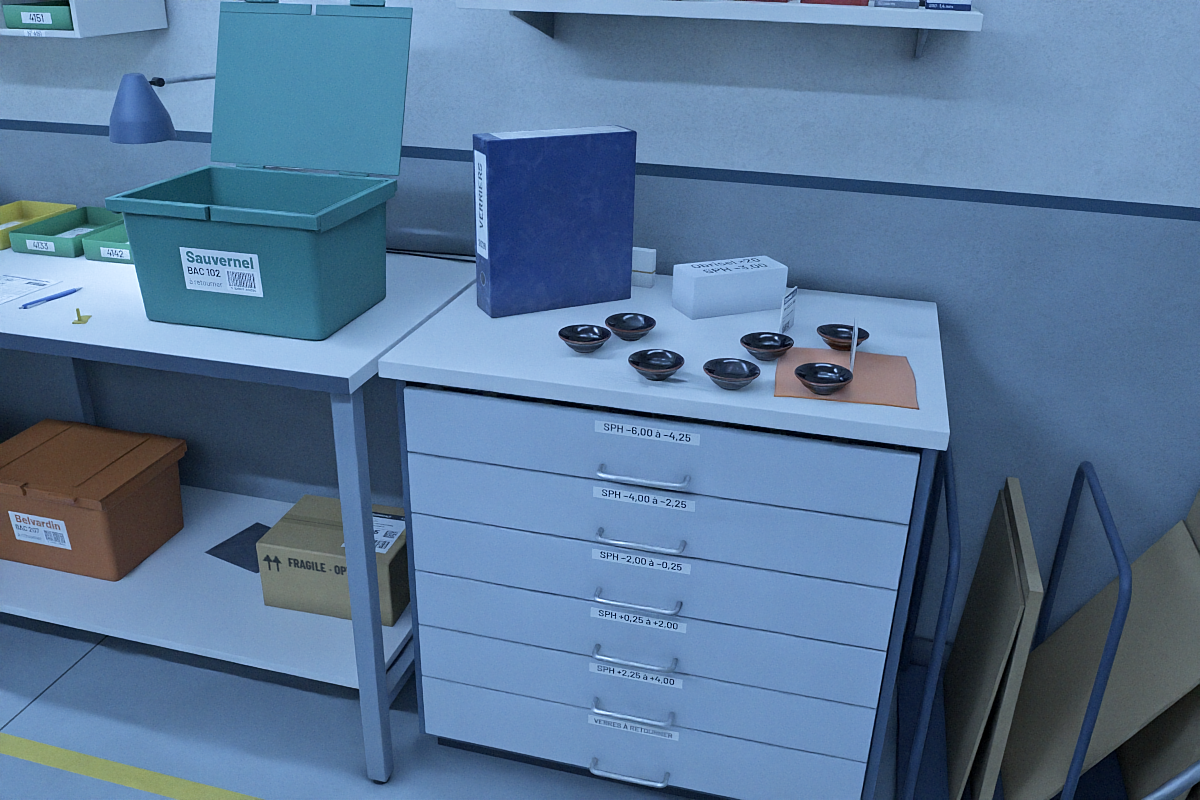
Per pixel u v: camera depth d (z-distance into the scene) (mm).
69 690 2255
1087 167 1866
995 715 1849
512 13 1788
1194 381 1966
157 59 2265
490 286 1847
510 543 1781
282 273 1703
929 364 1717
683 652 1778
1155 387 1990
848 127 1948
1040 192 1905
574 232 1881
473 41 2068
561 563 1770
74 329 1779
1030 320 2002
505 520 1765
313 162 1931
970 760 1870
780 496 1610
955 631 2318
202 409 2626
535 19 1903
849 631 1675
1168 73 1772
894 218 1993
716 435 1597
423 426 1731
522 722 1941
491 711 1950
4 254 2183
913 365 1711
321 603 2170
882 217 1998
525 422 1677
